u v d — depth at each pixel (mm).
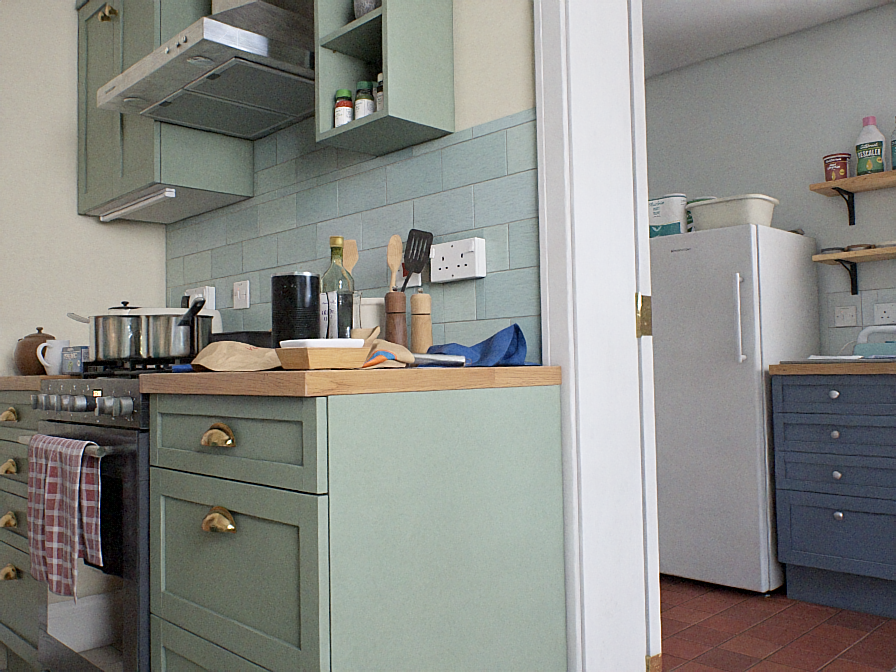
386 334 1703
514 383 1476
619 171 1700
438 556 1322
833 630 2670
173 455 1500
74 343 2653
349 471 1202
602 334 1628
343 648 1180
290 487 1214
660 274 3317
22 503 2143
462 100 1811
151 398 1573
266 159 2402
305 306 1606
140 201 2441
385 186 1997
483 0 1769
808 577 2991
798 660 2408
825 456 2888
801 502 2947
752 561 3013
